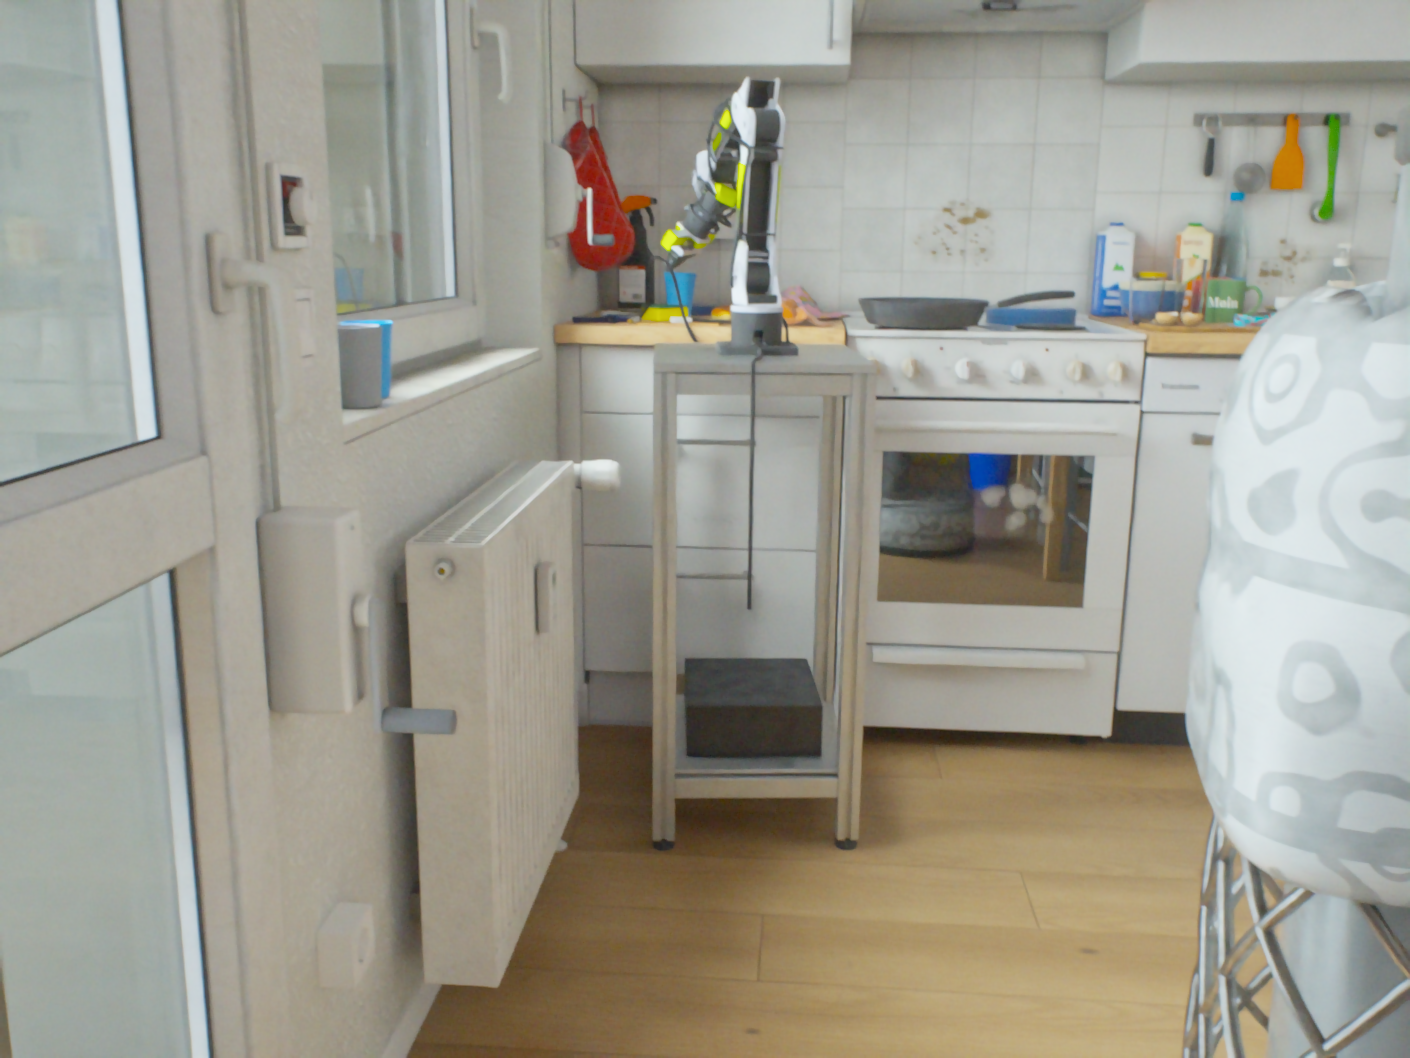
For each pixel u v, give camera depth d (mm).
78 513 889
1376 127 2958
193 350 1062
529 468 2054
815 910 2106
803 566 2716
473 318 2371
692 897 2143
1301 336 632
